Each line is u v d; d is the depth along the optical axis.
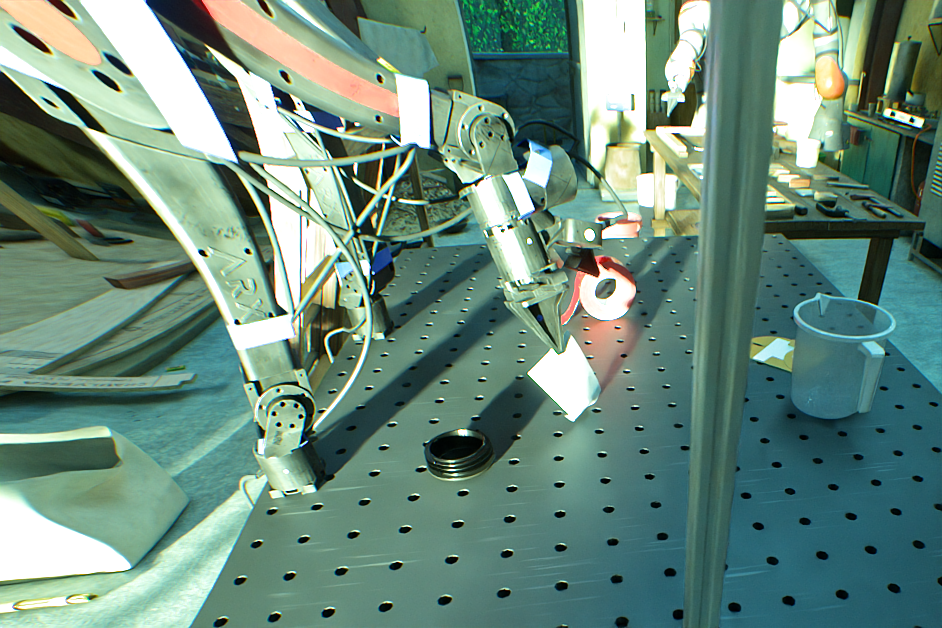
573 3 4.873
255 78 0.669
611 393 0.805
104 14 0.395
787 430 0.744
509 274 0.630
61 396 2.419
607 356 0.889
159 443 2.198
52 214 3.756
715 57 0.169
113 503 1.677
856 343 0.671
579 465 0.678
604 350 0.904
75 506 1.619
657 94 7.194
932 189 3.590
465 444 0.692
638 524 0.603
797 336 0.719
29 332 2.636
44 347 2.549
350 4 4.056
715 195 0.194
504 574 0.547
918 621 0.515
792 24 2.874
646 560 0.564
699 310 0.234
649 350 0.908
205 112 0.414
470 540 0.580
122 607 1.590
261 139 1.607
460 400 0.781
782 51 4.783
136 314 2.925
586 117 5.064
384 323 0.915
